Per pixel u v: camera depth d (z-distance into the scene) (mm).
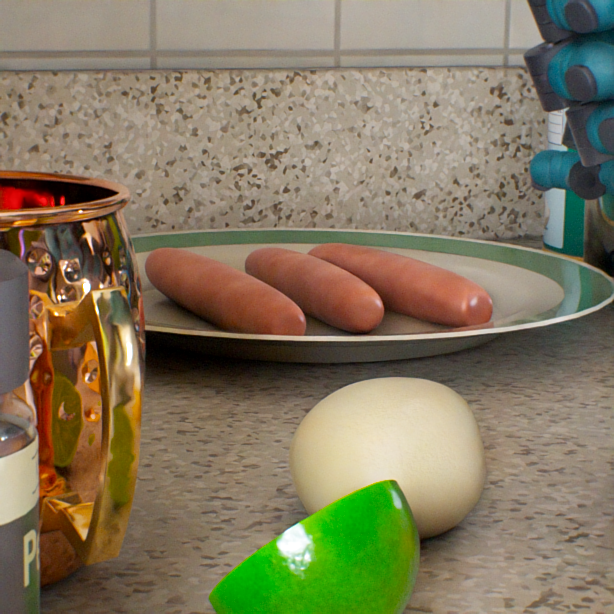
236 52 958
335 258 826
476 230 1025
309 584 387
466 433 494
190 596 452
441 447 484
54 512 430
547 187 717
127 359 410
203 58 951
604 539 502
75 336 414
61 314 418
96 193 478
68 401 429
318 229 918
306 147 971
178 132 939
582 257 940
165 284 791
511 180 1028
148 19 934
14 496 318
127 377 410
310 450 492
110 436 410
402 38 996
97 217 438
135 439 415
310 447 492
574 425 624
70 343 416
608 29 409
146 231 942
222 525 508
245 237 903
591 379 693
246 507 525
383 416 484
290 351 696
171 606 444
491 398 660
